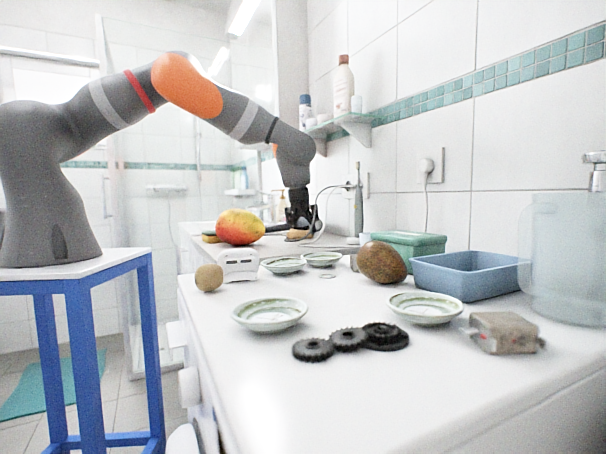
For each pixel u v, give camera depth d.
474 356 0.328
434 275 0.519
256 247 0.970
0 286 0.779
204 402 0.373
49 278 0.782
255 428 0.231
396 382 0.285
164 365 1.889
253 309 0.437
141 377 1.832
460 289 0.479
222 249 0.944
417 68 0.847
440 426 0.231
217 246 1.001
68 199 0.916
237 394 0.271
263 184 2.027
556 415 0.300
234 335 0.386
